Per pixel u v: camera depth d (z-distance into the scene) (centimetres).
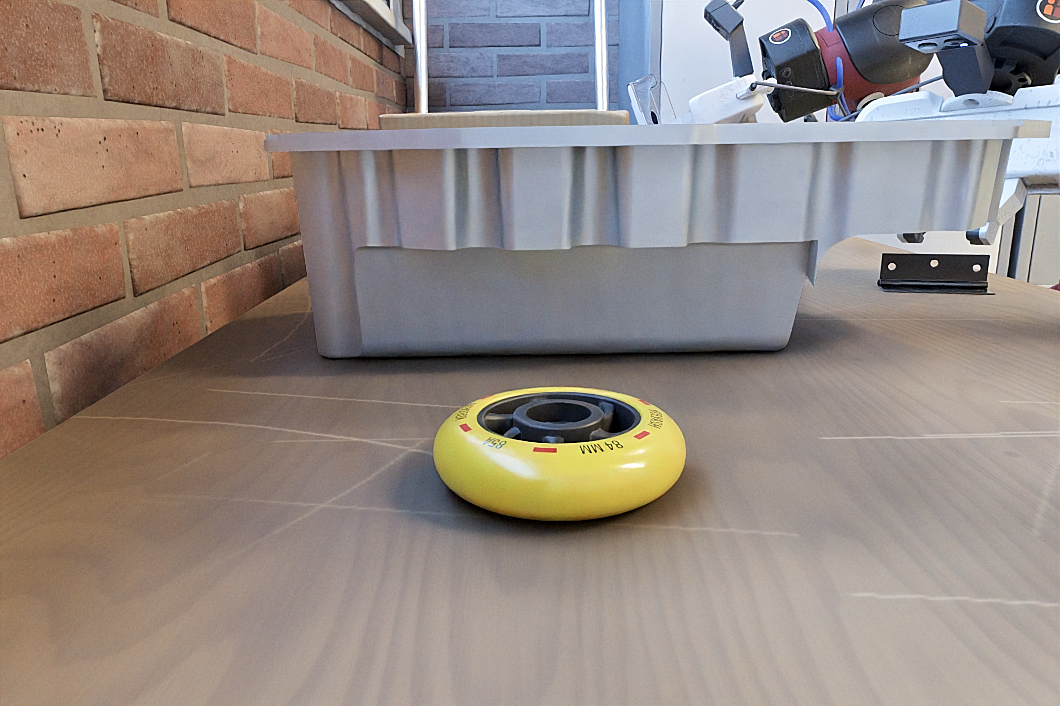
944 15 54.3
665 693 16.4
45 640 18.5
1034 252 147.0
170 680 17.1
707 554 21.9
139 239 53.8
